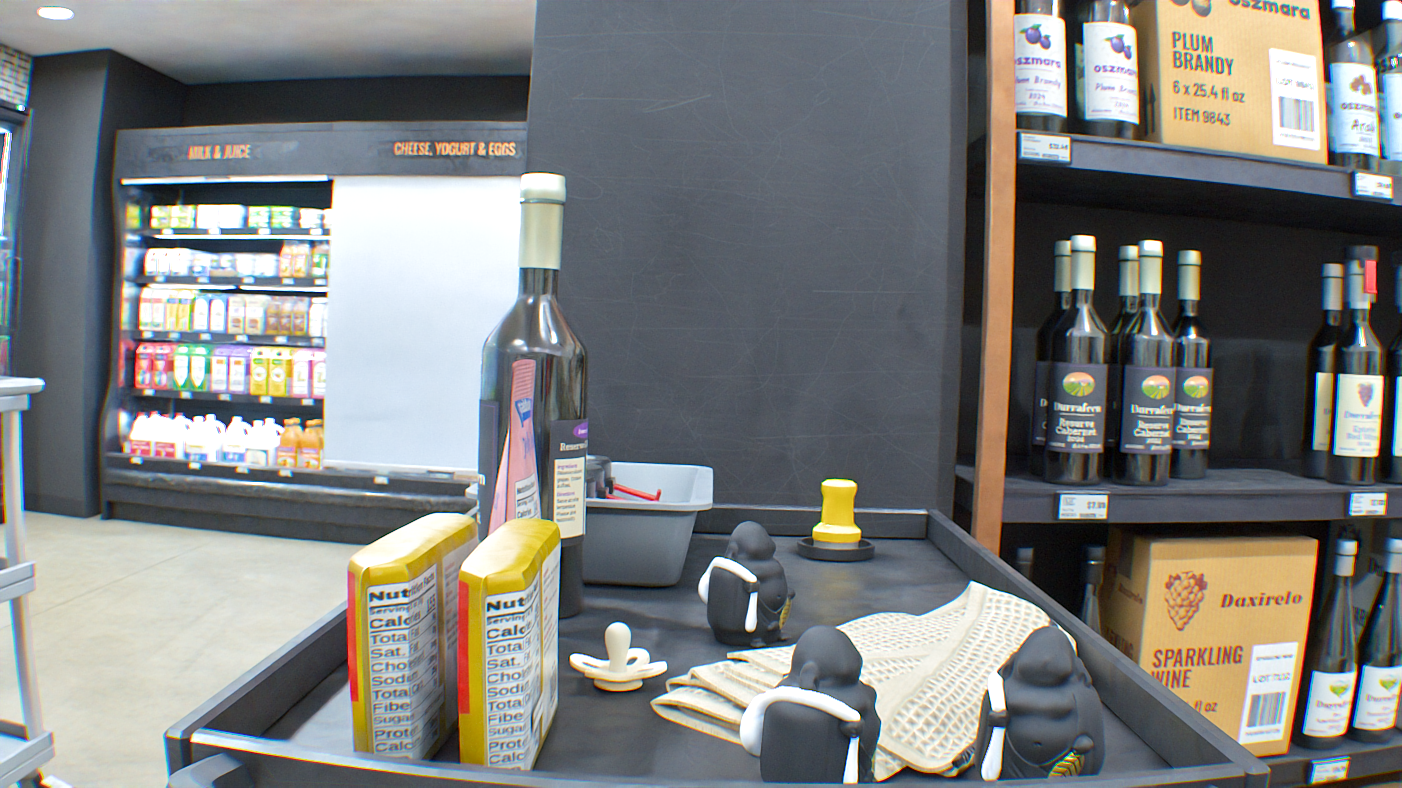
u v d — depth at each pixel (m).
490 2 4.653
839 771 0.428
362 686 0.426
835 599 0.837
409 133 5.137
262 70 5.802
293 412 5.930
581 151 1.237
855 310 1.246
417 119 6.081
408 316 5.178
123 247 5.237
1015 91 1.293
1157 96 1.291
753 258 1.243
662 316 1.242
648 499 1.016
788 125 1.241
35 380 1.747
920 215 1.246
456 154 5.143
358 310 5.173
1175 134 1.282
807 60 1.239
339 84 6.066
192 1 4.376
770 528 1.105
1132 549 1.356
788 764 0.427
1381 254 1.670
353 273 5.167
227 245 5.903
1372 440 1.292
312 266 5.471
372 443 5.191
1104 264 1.660
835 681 0.437
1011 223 1.196
